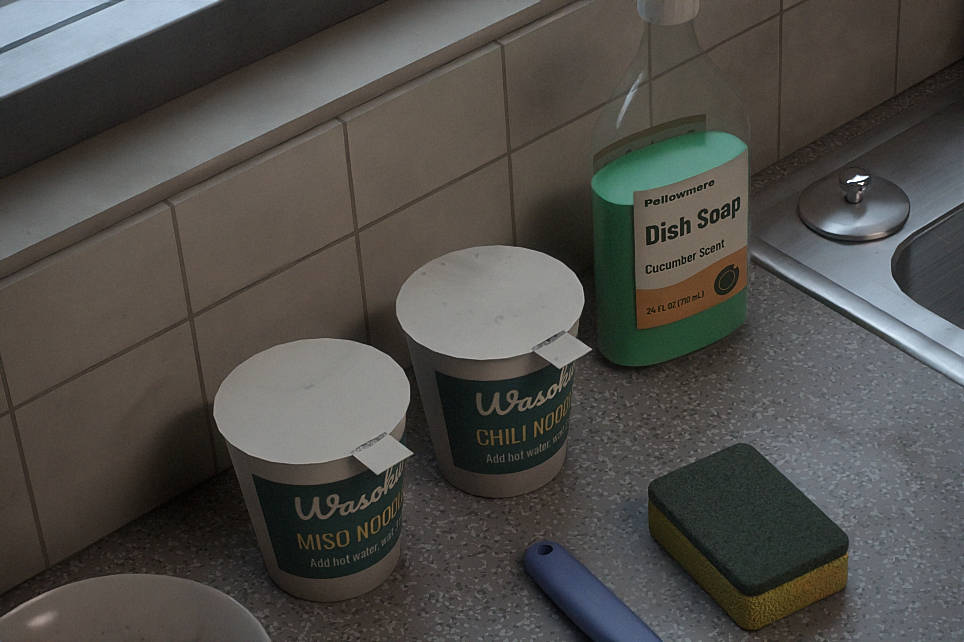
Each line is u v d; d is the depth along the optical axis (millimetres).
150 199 1188
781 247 1431
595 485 1274
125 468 1249
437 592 1216
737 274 1337
